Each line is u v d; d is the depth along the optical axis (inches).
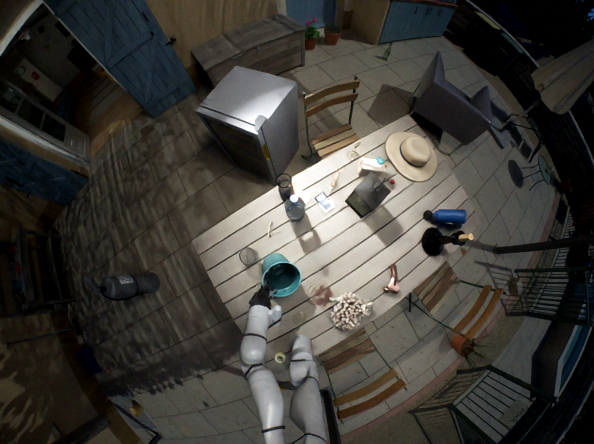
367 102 76.17
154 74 61.48
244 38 60.70
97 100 94.29
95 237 74.17
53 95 106.50
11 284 31.95
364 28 79.15
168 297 67.13
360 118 74.76
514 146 68.29
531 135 68.78
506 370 47.23
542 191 61.93
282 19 62.37
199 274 68.00
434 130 72.21
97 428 35.09
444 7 55.02
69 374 45.04
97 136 86.20
